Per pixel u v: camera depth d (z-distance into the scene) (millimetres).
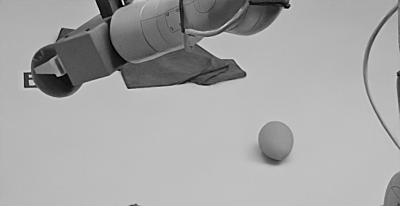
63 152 1868
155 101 2037
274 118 2013
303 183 1836
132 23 1387
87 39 1405
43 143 1888
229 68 2159
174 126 1965
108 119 1971
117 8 1428
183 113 2007
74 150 1875
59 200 1747
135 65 2129
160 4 1364
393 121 2033
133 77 2105
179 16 1331
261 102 2061
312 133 1977
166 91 2072
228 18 1286
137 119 1977
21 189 1766
